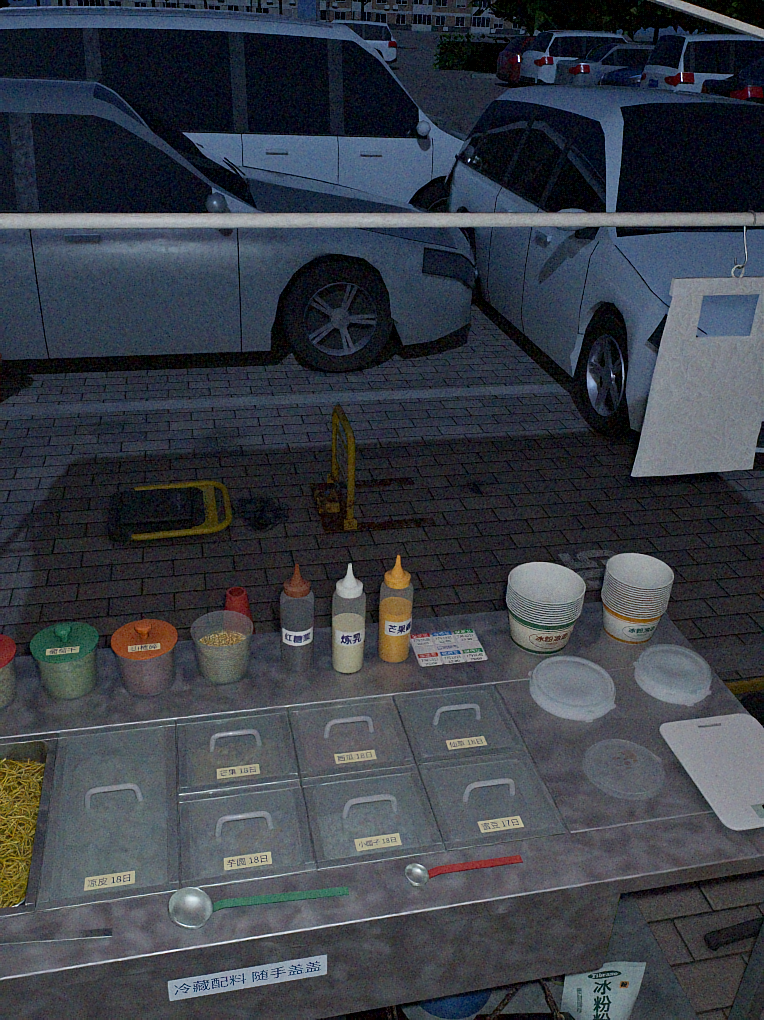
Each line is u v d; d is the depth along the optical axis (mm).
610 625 1664
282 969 1164
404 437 4568
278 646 1617
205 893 1140
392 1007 1476
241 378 5213
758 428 1690
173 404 4830
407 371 5423
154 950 1087
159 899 1149
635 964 1587
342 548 3594
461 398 5070
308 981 1187
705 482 4246
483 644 1645
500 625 1699
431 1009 1687
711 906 2190
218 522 3738
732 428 1682
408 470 4237
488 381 5326
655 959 1815
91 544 3548
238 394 4994
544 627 1582
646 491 4140
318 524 3756
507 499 4018
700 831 1281
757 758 1388
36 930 1104
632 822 1291
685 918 2158
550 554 3615
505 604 3292
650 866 1224
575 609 1582
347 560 3516
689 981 2015
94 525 3678
